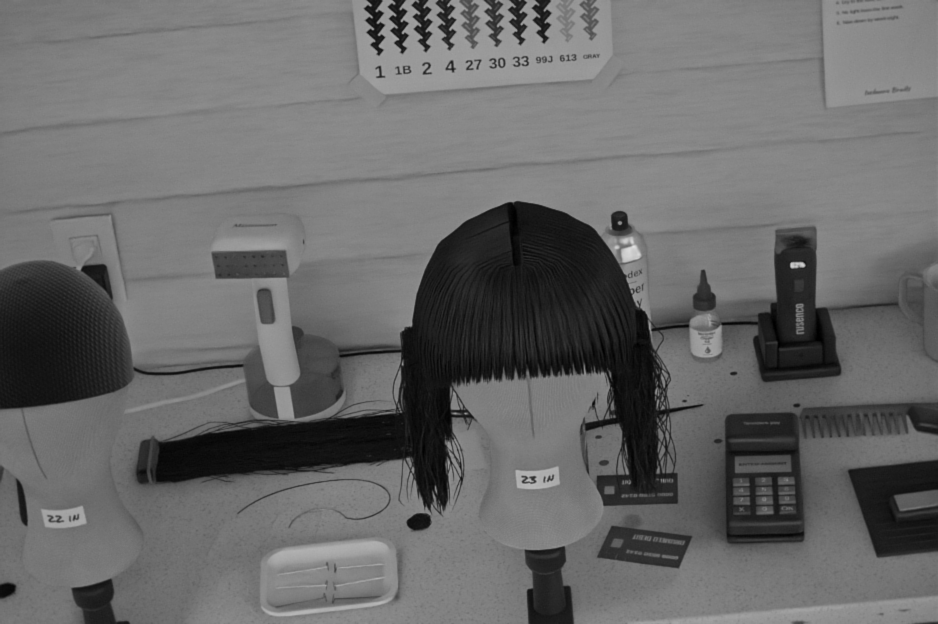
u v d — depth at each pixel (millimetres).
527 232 1909
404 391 1964
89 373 1920
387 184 2501
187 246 2532
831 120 2460
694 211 2518
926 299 2439
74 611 2220
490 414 1940
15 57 2410
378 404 2497
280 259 2296
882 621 2129
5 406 1900
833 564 2174
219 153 2472
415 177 2498
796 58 2418
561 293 1873
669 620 2126
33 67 2415
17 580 2273
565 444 2002
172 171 2481
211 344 2598
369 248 2535
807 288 2424
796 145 2484
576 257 1899
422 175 2497
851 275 2565
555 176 2498
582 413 1967
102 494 2039
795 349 2446
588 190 2506
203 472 2397
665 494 2299
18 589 2260
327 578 2225
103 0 2372
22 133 2460
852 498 2264
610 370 1913
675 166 2494
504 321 1866
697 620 2125
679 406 2438
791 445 2288
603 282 1907
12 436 1921
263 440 2419
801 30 2404
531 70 2420
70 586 2048
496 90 2443
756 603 2134
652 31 2404
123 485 2404
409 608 2177
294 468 2403
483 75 2422
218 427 2486
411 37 2397
